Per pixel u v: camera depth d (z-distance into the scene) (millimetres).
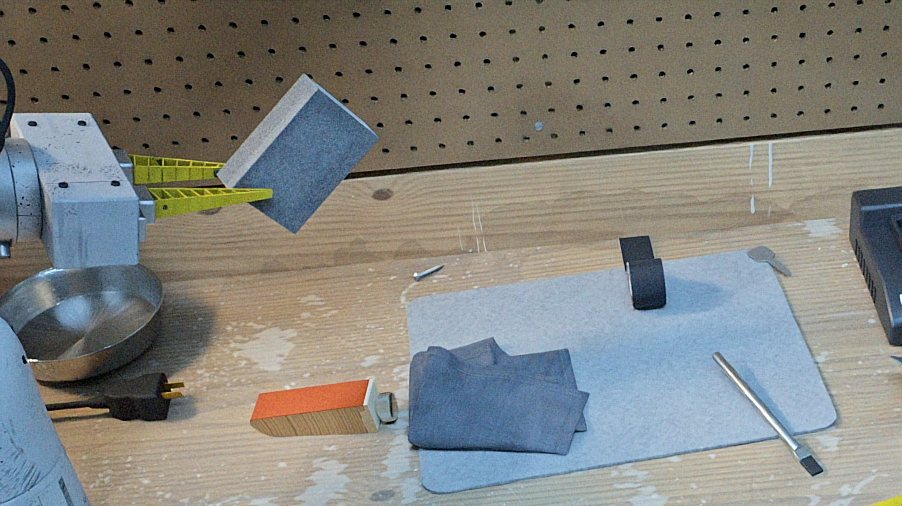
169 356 1185
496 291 1240
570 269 1270
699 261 1268
